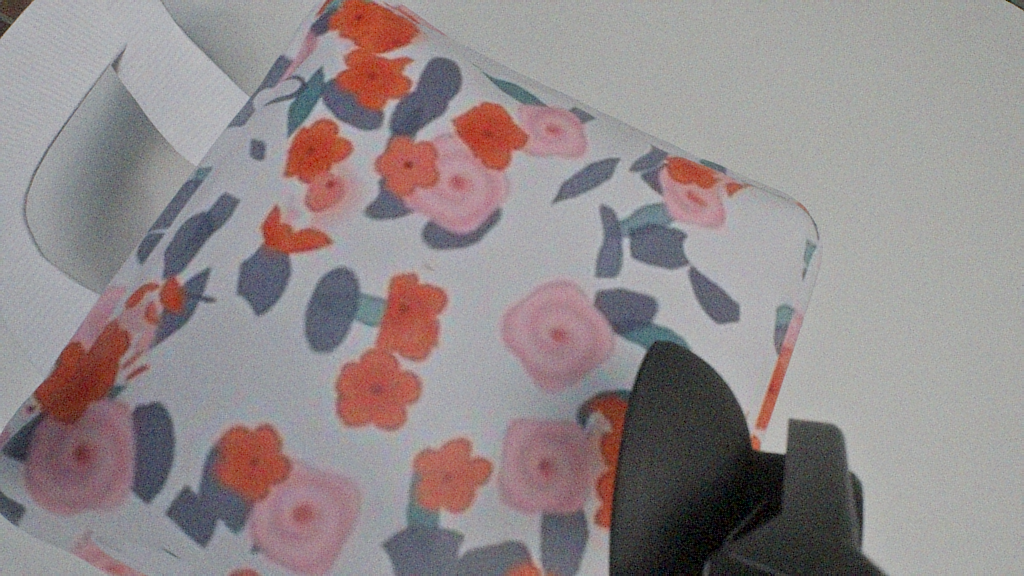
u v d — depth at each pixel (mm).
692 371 77
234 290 134
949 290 237
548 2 248
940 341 233
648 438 69
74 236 210
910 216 243
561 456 133
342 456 126
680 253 151
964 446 225
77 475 124
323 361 131
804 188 241
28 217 210
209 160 159
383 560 124
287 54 169
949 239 242
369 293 136
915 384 228
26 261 150
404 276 138
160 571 130
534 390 135
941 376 230
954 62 261
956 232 243
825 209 240
